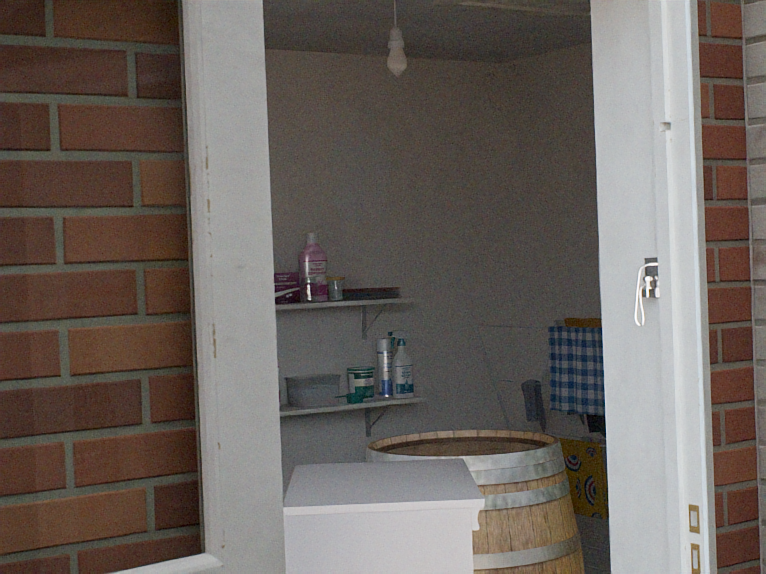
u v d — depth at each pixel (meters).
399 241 5.512
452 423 5.654
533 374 5.720
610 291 2.576
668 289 2.426
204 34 1.775
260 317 1.832
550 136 5.555
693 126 2.386
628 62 2.506
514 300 5.809
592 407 4.653
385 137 5.478
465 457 3.667
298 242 5.253
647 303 2.491
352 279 5.388
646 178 2.479
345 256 5.371
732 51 2.444
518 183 5.749
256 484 1.824
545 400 5.659
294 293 5.087
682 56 2.388
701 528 2.399
